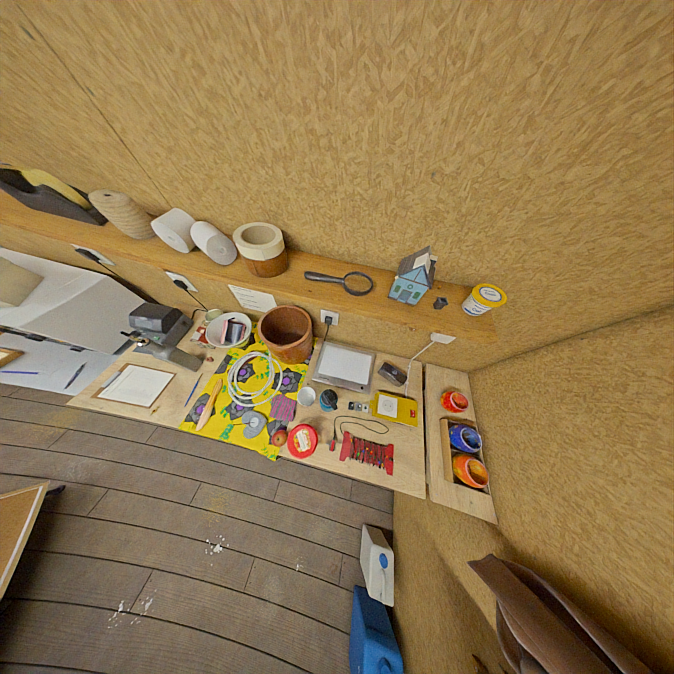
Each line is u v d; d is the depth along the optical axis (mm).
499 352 667
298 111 280
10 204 462
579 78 228
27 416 1447
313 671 989
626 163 269
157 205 481
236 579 1094
